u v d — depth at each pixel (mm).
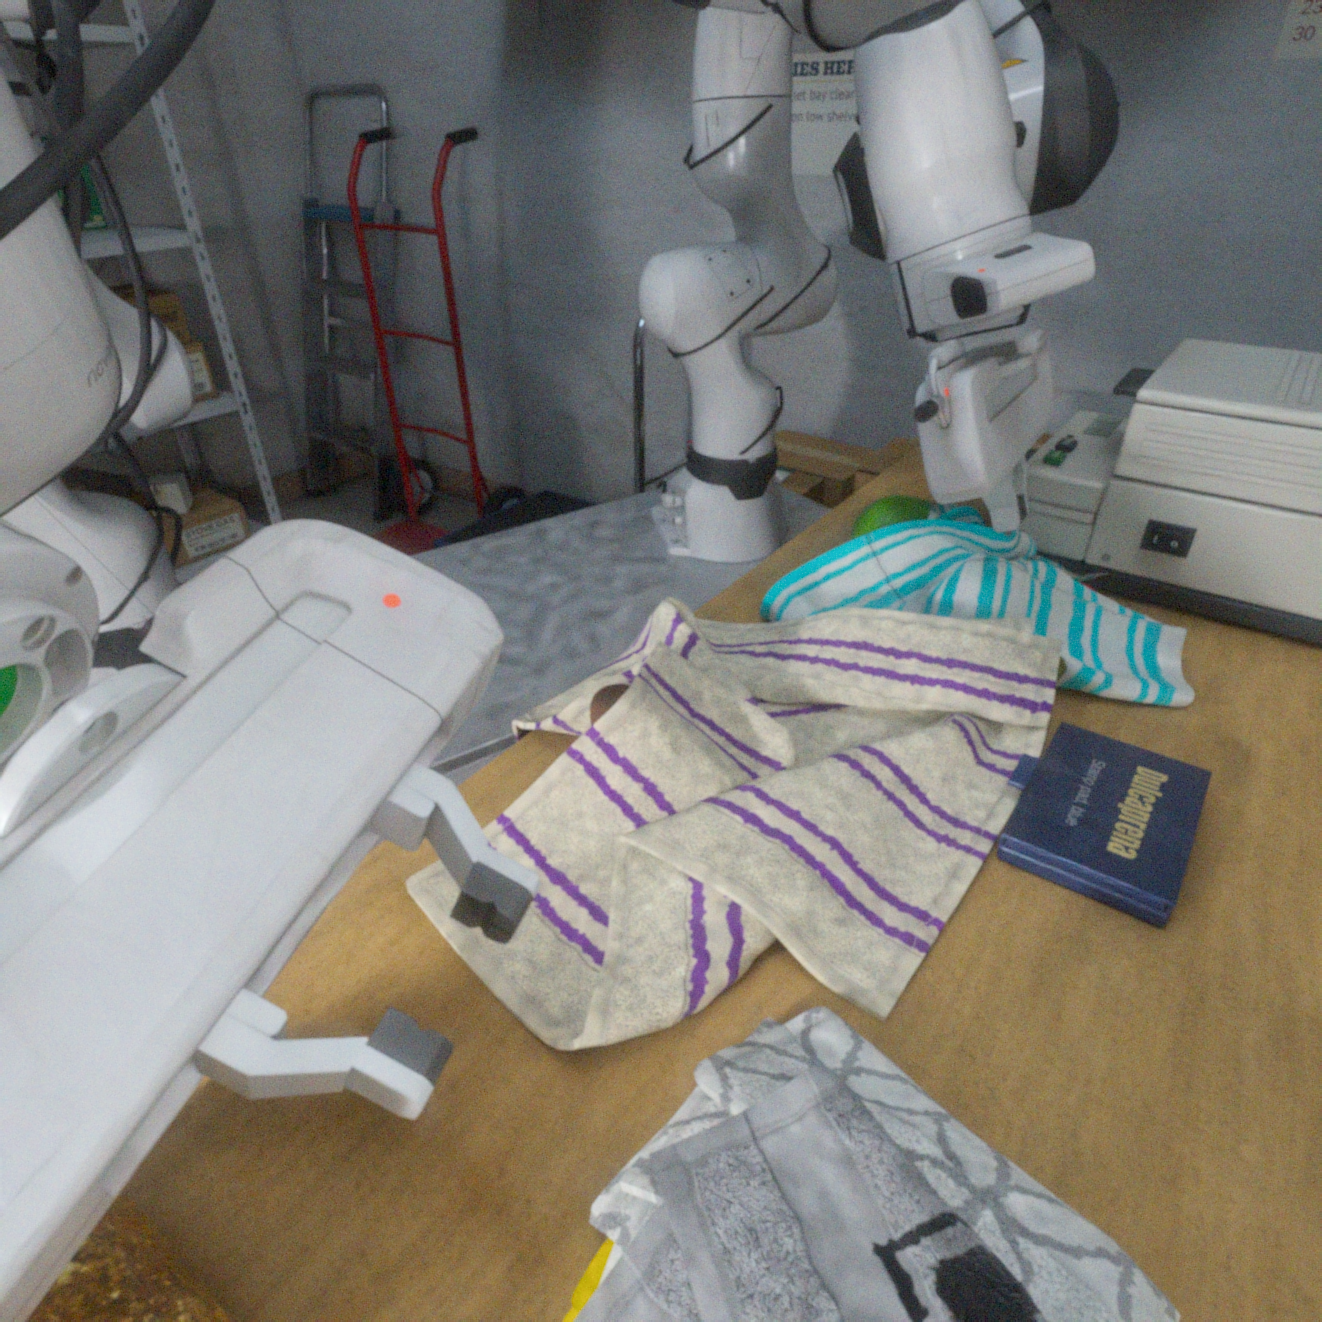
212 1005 172
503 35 2162
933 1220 233
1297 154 1398
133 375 688
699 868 403
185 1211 304
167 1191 310
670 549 1177
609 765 443
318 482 3106
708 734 477
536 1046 356
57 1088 154
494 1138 324
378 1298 281
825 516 809
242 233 2676
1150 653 583
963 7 479
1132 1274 254
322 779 209
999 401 545
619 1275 242
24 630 201
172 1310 234
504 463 2899
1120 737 522
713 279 956
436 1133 326
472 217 2492
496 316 2614
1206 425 579
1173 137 1481
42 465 265
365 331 3018
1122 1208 301
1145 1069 343
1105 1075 342
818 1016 350
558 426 2670
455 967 389
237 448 2884
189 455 2744
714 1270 228
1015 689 511
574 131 2166
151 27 2314
